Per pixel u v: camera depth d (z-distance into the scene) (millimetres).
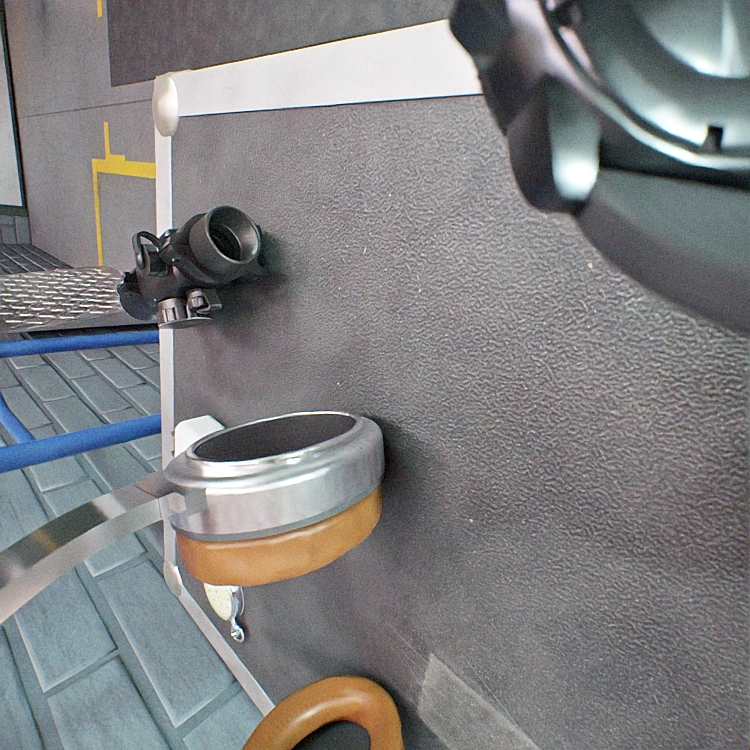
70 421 838
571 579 156
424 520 198
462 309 168
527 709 178
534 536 163
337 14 866
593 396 141
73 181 2077
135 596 502
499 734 189
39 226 2607
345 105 190
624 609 146
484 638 186
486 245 157
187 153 285
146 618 479
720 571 126
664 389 128
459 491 183
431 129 164
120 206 1751
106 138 1734
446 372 178
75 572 521
